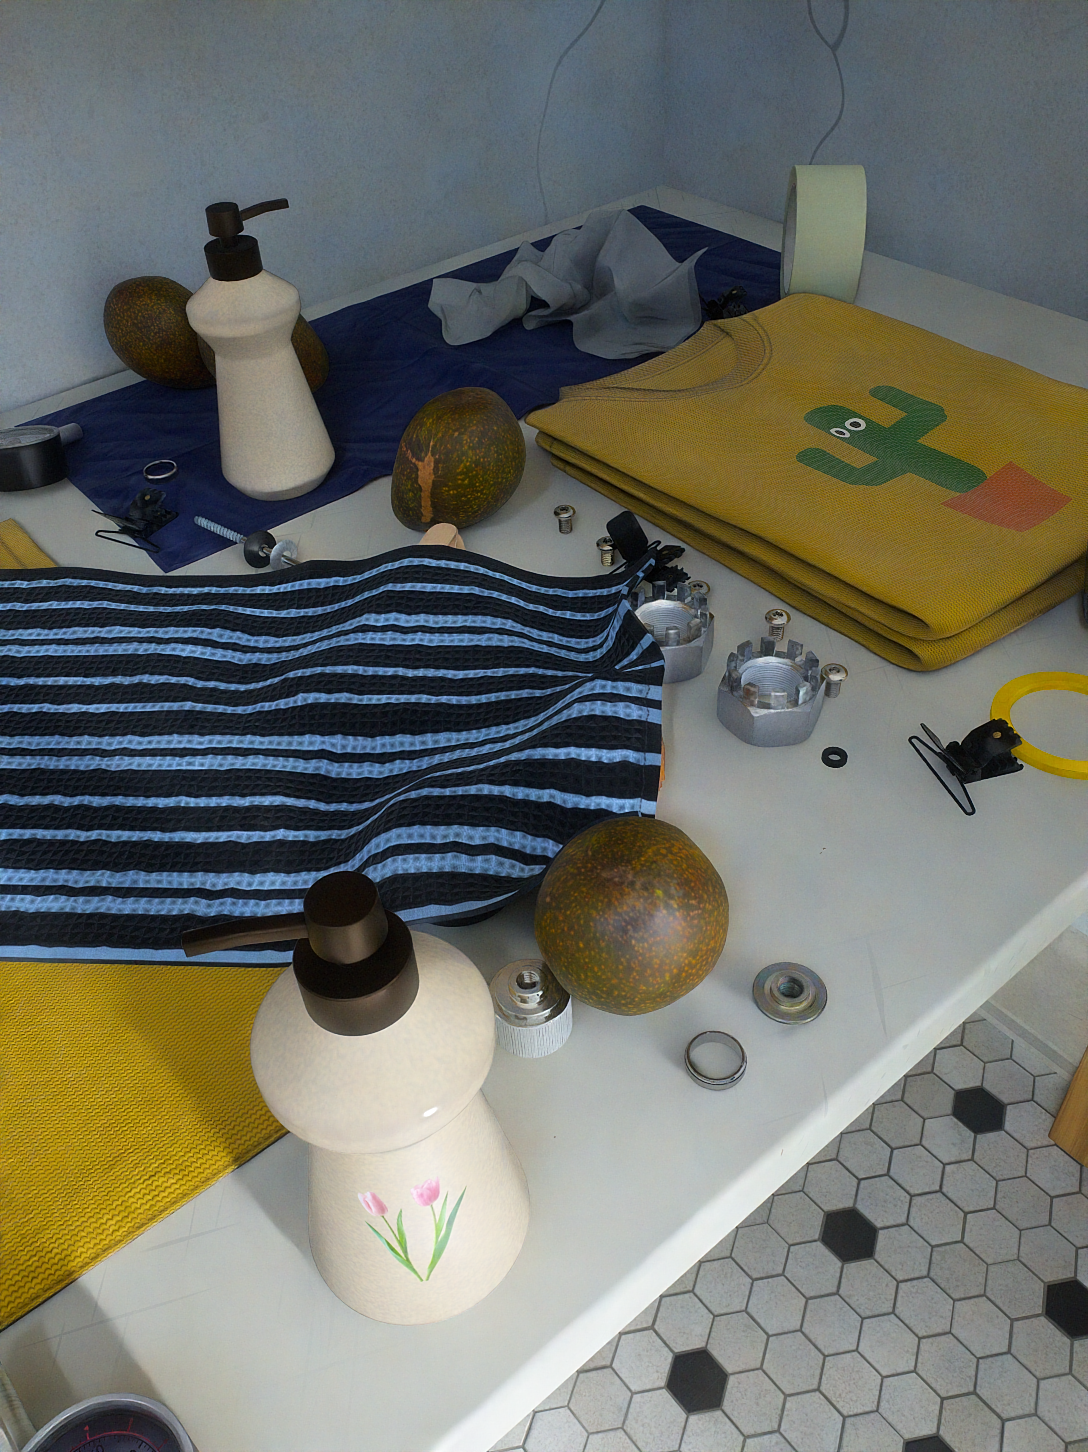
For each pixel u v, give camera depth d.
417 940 0.343
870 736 0.581
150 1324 0.392
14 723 0.613
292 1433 0.365
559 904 0.424
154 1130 0.439
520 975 0.454
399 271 1.076
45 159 0.848
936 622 0.587
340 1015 0.301
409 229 1.061
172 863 0.534
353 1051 0.308
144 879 0.528
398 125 1.005
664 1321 1.150
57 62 0.823
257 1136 0.436
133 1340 0.388
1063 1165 1.244
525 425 0.834
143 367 0.867
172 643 0.654
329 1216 0.359
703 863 0.434
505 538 0.729
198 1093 0.450
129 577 0.711
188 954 0.294
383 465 0.800
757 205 1.137
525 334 0.944
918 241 1.017
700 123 1.146
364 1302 0.373
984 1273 1.167
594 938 0.413
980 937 0.489
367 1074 0.307
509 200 1.112
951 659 0.602
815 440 0.726
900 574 0.613
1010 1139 1.268
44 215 0.866
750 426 0.743
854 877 0.516
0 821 0.560
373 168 1.010
